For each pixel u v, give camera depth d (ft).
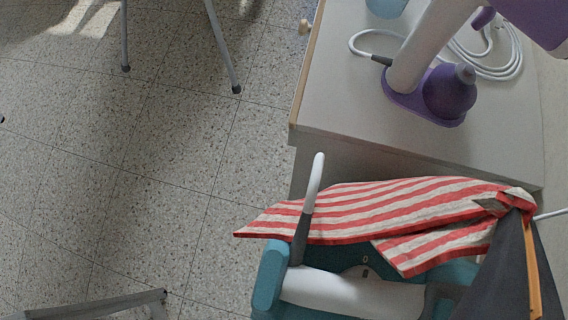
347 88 1.446
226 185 4.147
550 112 1.391
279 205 1.041
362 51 1.507
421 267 0.441
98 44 4.819
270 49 4.741
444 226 0.572
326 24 1.552
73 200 4.050
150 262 3.839
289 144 1.878
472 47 1.538
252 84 4.566
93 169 4.188
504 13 0.718
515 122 1.411
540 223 1.312
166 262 3.845
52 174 4.155
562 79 1.295
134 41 4.814
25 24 5.064
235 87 4.405
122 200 4.068
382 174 1.742
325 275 0.704
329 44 1.515
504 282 0.262
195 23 4.897
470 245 0.435
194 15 4.948
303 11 4.967
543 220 1.293
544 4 0.595
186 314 3.655
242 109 4.453
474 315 0.226
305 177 2.190
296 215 0.942
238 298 3.732
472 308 0.241
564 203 1.156
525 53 1.548
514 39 1.555
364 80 1.460
